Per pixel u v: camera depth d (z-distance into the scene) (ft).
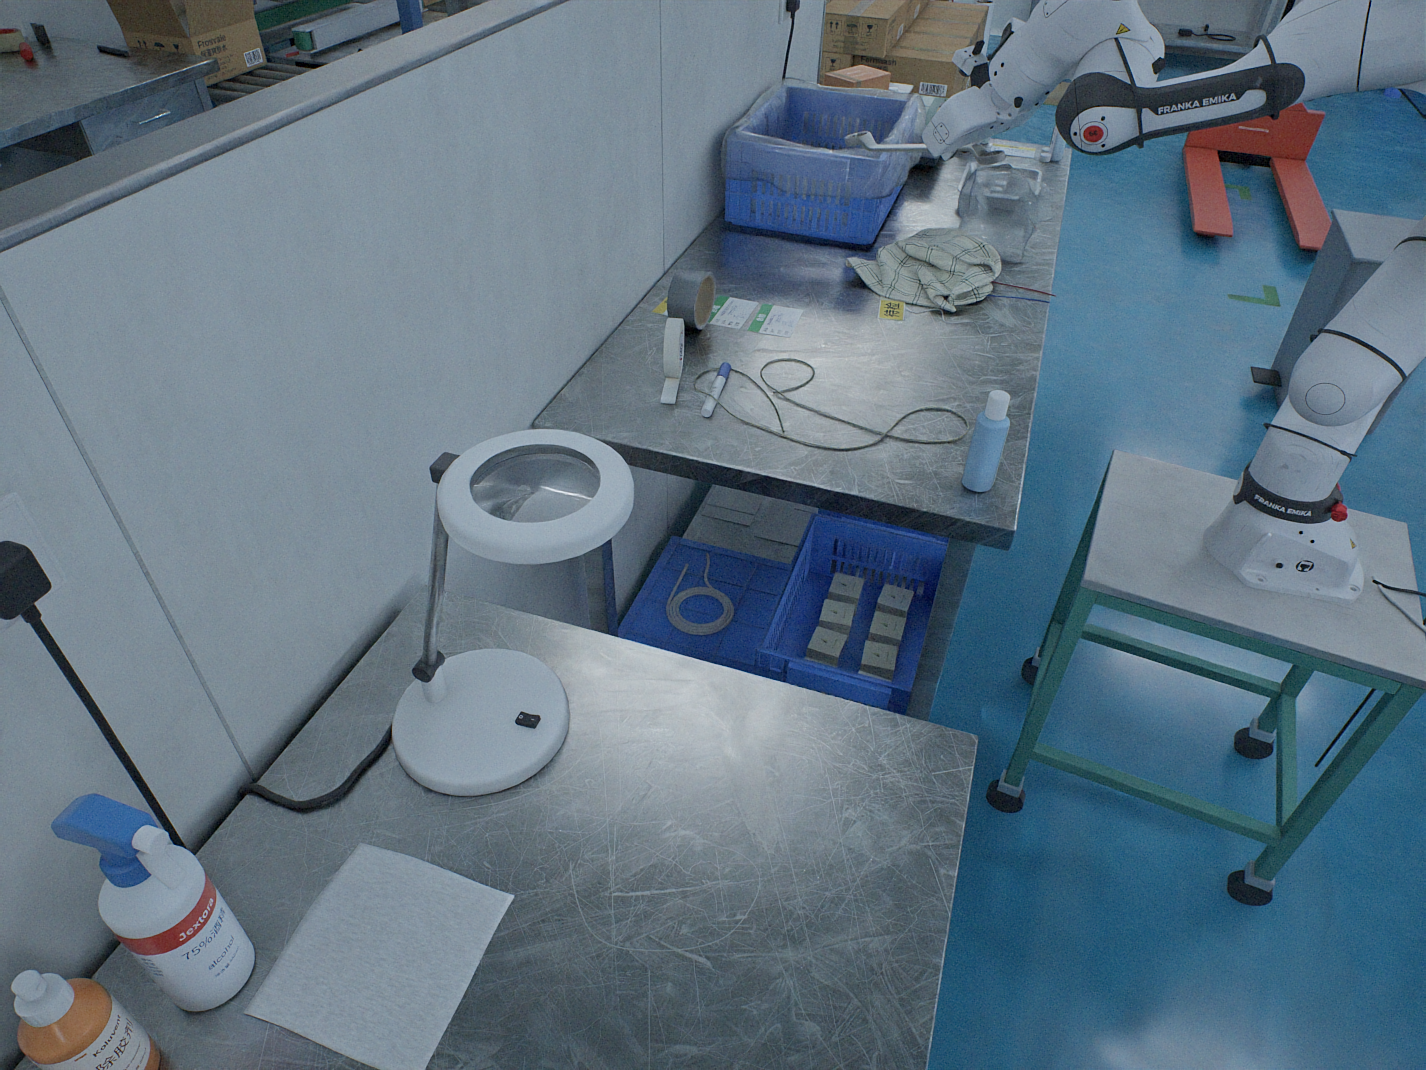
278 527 2.917
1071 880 5.532
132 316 2.251
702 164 5.902
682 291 4.926
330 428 3.046
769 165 5.841
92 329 2.158
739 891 2.707
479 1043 2.376
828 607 6.083
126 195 2.143
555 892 2.691
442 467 2.375
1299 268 12.224
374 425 3.268
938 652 4.657
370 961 2.520
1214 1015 4.960
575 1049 2.371
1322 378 3.778
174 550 2.541
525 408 4.342
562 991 2.480
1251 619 4.371
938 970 2.547
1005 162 7.320
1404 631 4.335
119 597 2.404
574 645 3.421
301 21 12.691
